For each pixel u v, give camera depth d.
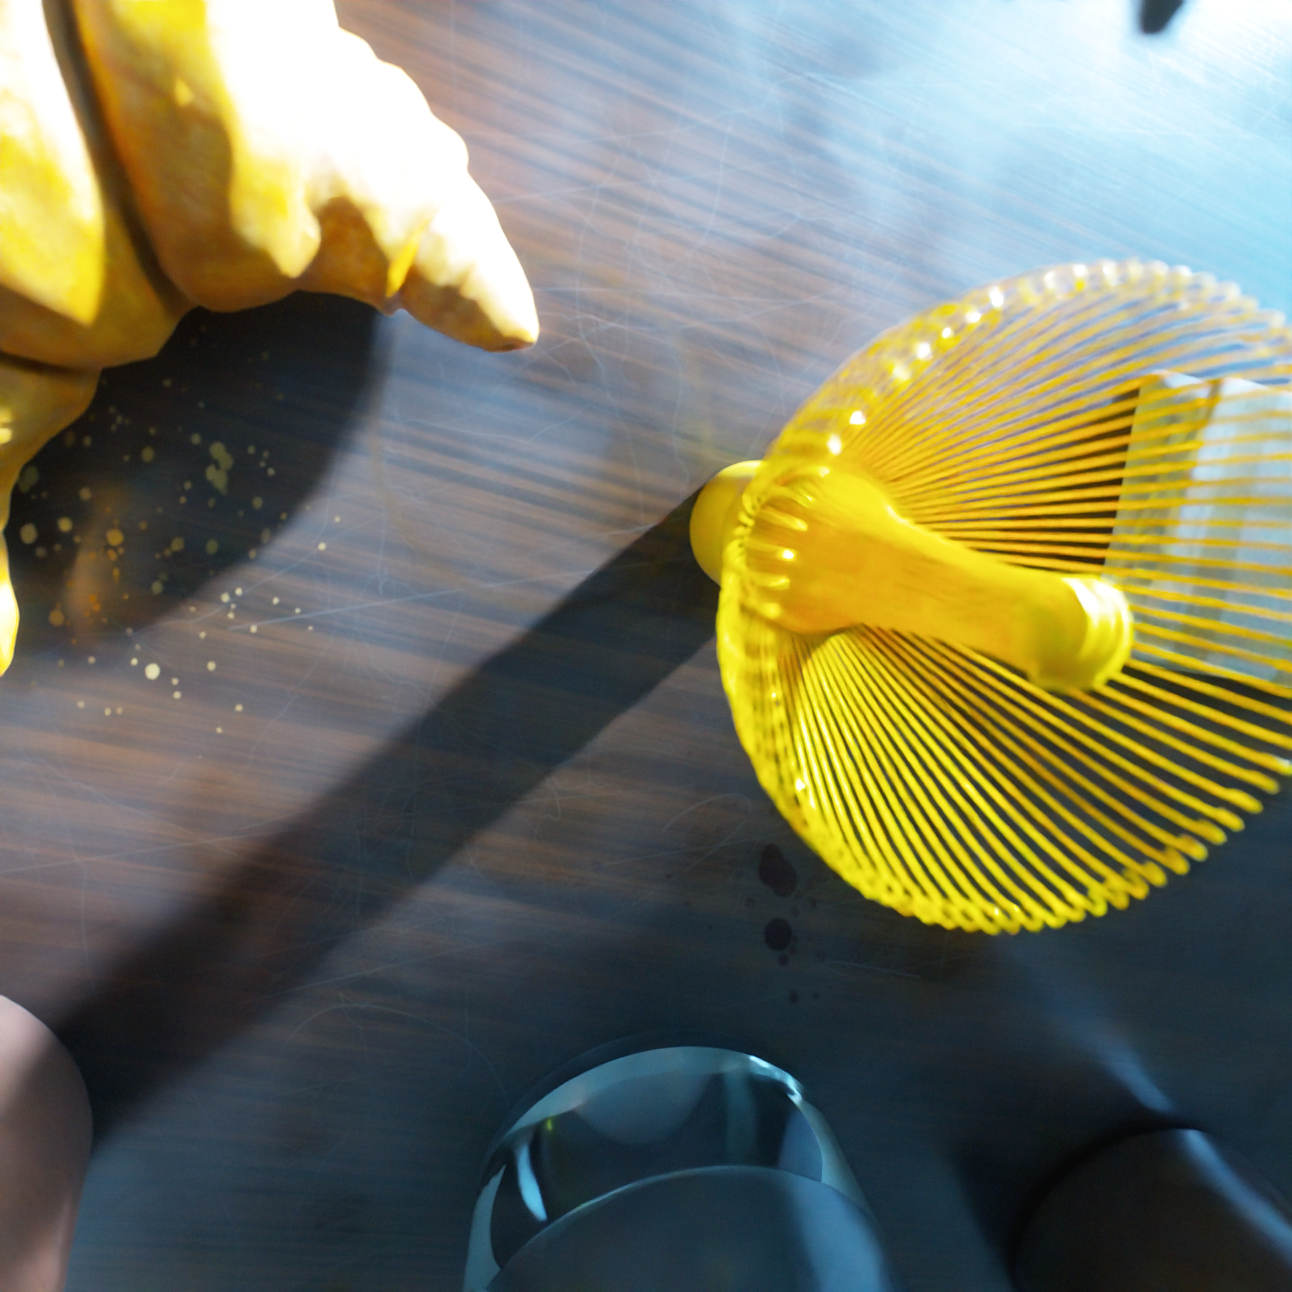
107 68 0.087
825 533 0.103
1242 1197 0.211
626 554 0.159
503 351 0.134
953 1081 0.216
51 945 0.161
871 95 0.144
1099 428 0.085
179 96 0.089
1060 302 0.161
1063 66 0.148
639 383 0.151
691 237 0.145
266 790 0.160
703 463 0.157
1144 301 0.164
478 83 0.133
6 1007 0.158
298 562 0.149
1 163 0.086
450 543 0.153
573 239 0.142
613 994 0.188
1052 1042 0.219
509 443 0.149
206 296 0.110
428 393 0.145
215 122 0.091
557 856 0.176
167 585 0.146
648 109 0.138
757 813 0.182
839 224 0.149
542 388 0.148
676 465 0.156
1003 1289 0.245
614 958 0.186
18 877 0.156
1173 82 0.153
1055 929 0.208
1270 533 0.161
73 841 0.156
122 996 0.166
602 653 0.164
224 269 0.105
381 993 0.177
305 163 0.101
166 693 0.151
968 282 0.157
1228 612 0.164
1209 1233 0.202
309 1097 0.181
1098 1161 0.228
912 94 0.145
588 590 0.160
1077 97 0.150
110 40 0.086
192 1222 0.185
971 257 0.155
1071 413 0.168
